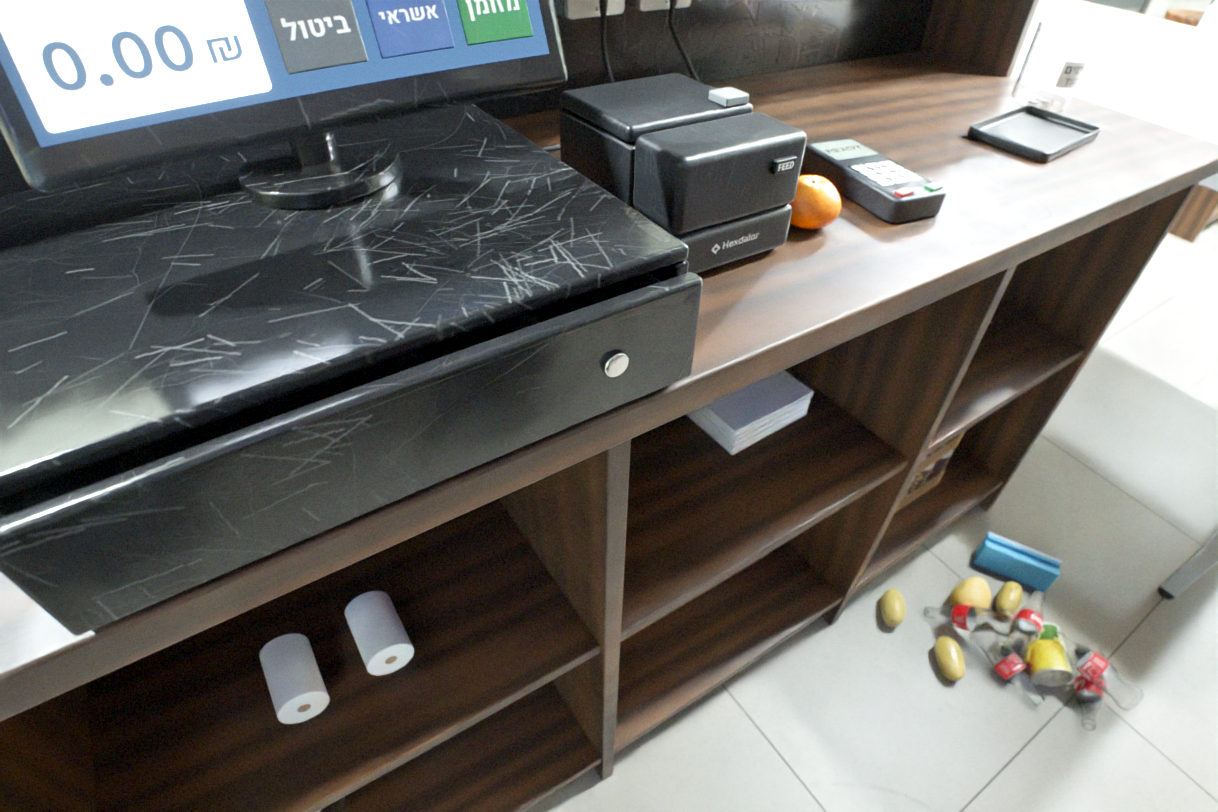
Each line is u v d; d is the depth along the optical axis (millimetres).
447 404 357
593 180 601
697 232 544
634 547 854
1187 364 2005
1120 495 1590
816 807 1070
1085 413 1816
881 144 847
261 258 396
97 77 312
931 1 1183
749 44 1023
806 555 1300
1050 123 941
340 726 674
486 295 368
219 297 364
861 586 1281
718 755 1132
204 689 696
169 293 366
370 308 357
